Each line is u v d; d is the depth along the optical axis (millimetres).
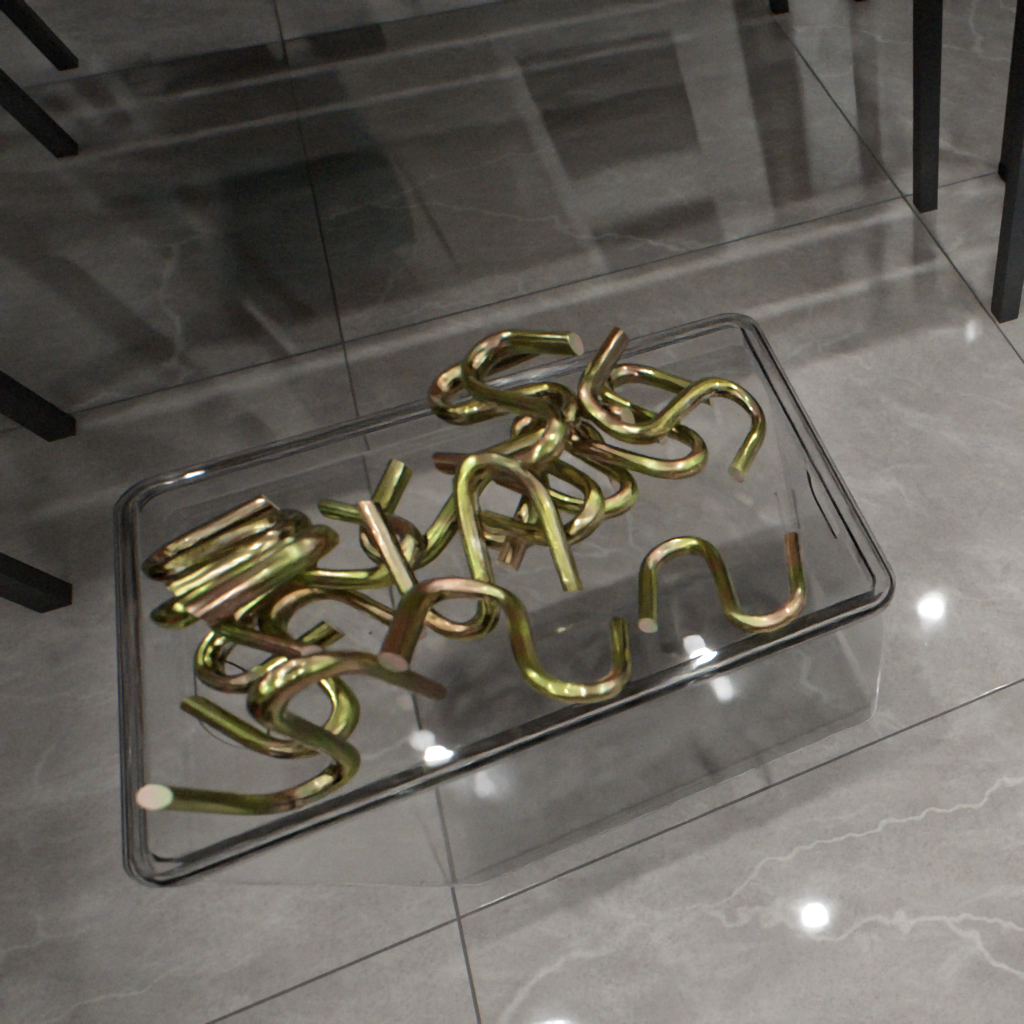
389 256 696
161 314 655
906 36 889
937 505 587
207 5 877
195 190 729
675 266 700
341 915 443
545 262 698
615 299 679
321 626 305
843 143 792
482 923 443
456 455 289
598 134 787
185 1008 419
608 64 846
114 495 570
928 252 719
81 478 576
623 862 461
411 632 251
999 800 484
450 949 436
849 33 889
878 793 484
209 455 589
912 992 433
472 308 669
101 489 572
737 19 896
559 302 675
